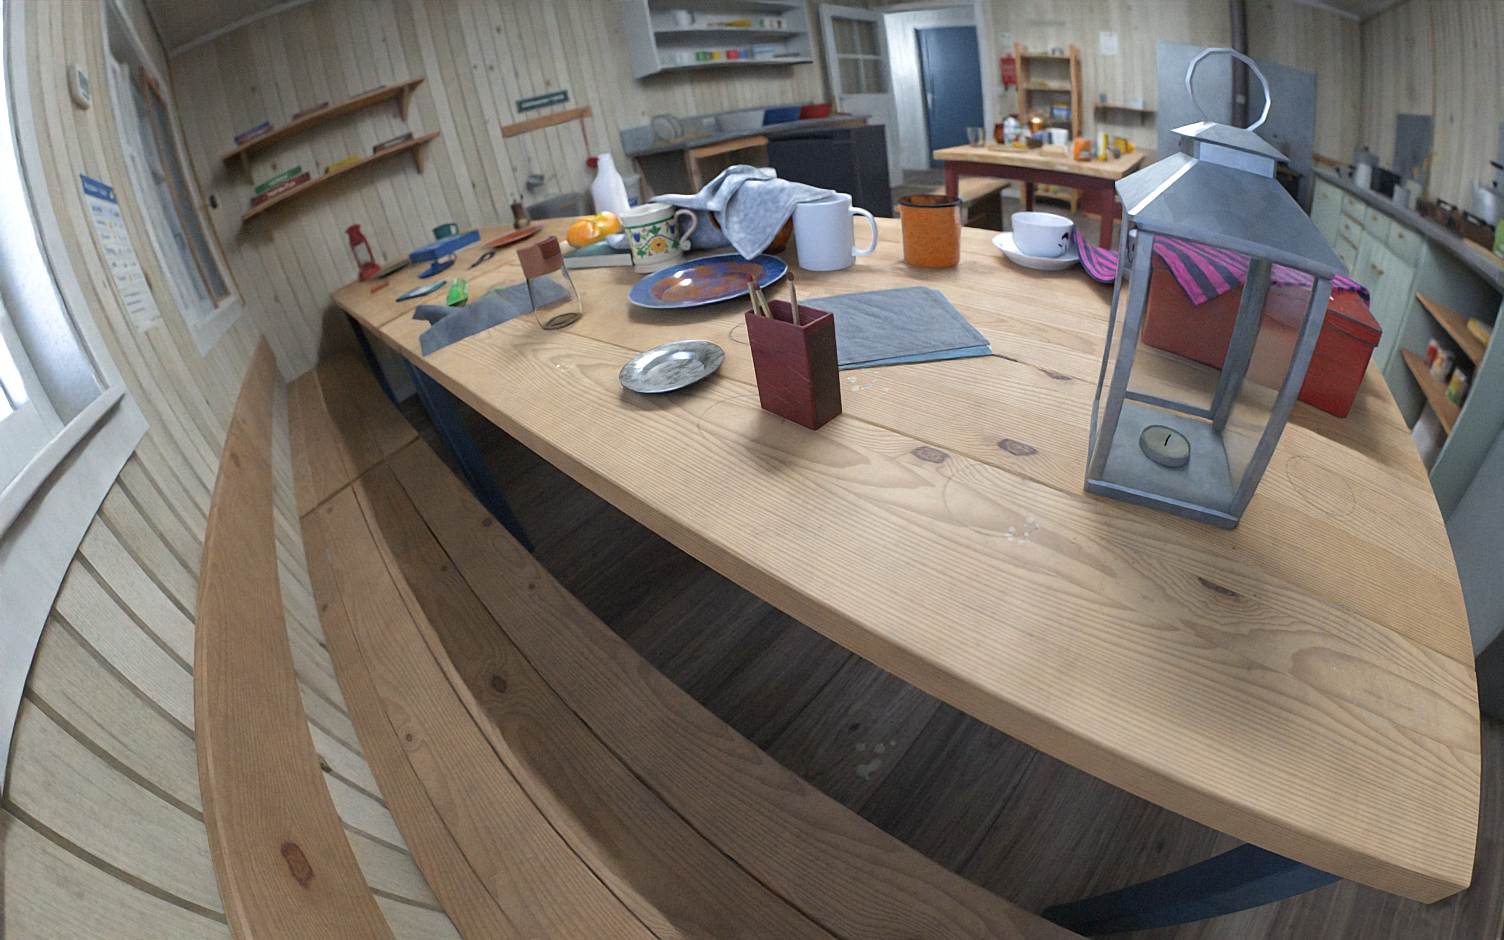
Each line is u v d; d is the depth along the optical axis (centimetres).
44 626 10.6
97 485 22.2
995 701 21.3
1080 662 21.0
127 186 42.7
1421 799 7.0
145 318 45.1
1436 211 58.6
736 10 295.3
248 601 43.1
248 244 158.1
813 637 107.6
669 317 62.3
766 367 39.0
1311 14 127.2
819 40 364.5
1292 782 12.3
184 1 58.4
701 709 53.2
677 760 48.6
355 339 219.3
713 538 31.9
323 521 93.2
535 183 252.6
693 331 57.5
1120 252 27.6
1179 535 25.2
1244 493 22.4
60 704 9.3
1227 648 18.8
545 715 54.3
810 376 36.1
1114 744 17.4
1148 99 282.7
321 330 203.4
